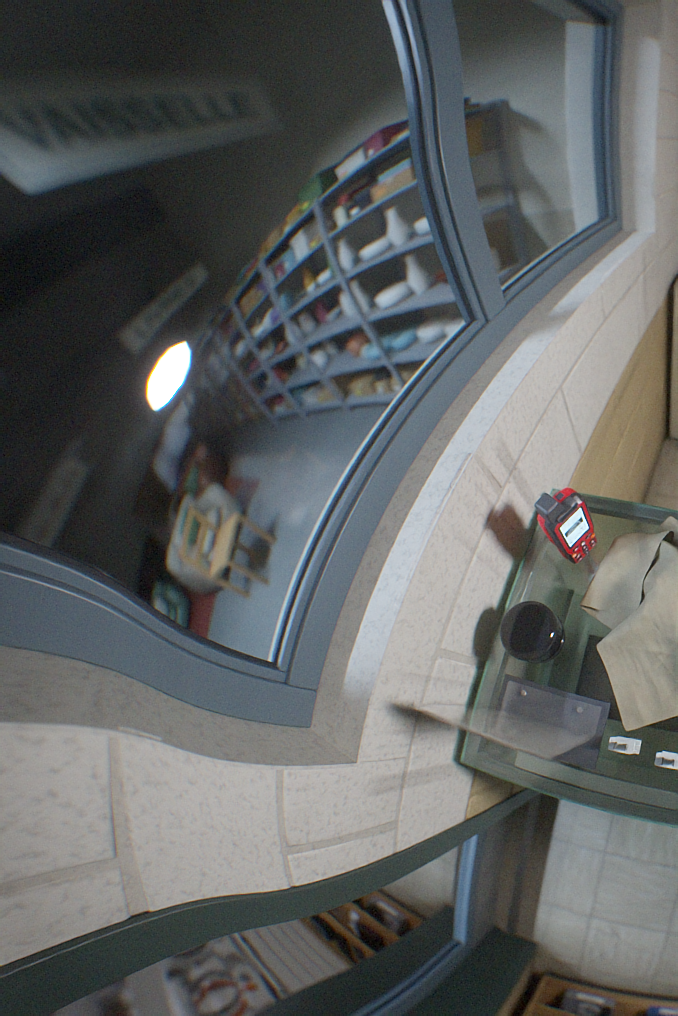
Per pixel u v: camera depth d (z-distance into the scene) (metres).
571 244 0.543
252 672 0.180
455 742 0.460
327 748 0.242
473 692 0.504
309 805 0.175
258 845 0.080
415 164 0.119
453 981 0.510
